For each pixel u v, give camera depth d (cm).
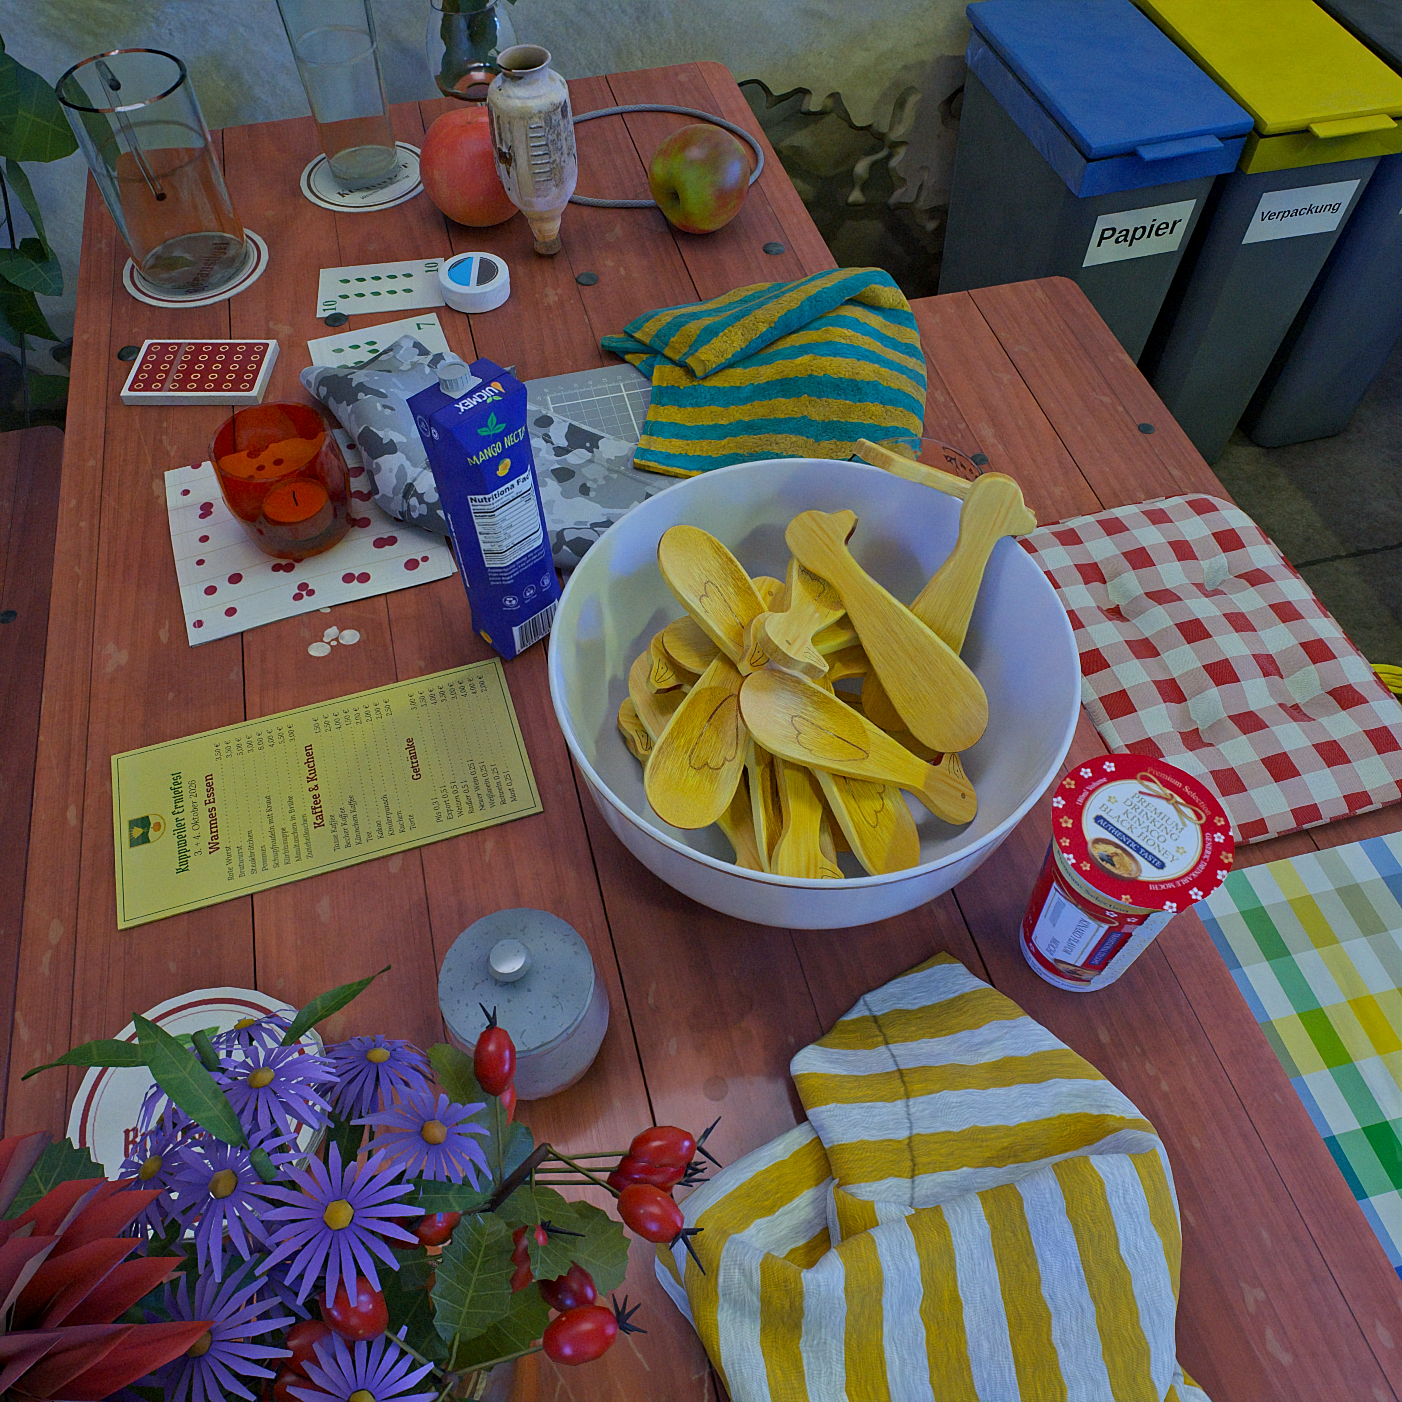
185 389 77.9
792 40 153.6
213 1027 51.7
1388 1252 73.5
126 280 86.2
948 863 44.8
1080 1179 44.5
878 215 177.6
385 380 72.9
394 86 146.1
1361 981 83.8
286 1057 27.8
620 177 93.7
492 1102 32.3
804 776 52.4
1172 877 44.7
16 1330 23.5
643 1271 47.0
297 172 94.7
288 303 84.6
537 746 61.8
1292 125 134.1
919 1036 52.0
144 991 54.2
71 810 60.0
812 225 89.4
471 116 85.3
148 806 59.8
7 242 149.8
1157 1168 45.4
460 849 58.3
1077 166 134.9
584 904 56.5
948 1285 44.4
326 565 69.4
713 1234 44.6
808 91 159.6
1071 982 52.7
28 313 130.9
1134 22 147.5
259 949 55.3
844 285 77.7
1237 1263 46.9
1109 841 45.7
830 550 55.6
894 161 171.1
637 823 45.8
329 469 65.9
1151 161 134.8
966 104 158.5
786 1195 46.9
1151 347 167.6
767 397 74.8
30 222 148.6
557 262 87.1
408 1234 24.9
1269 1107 50.4
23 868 90.8
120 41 135.0
